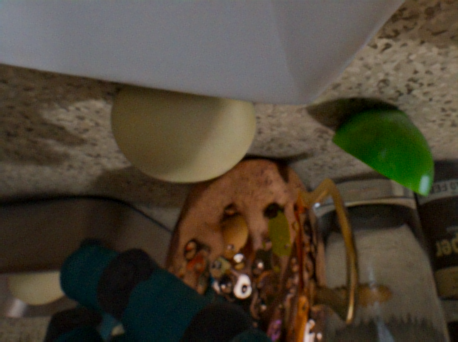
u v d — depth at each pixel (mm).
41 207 280
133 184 275
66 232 260
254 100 97
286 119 211
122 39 88
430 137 236
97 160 242
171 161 143
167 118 142
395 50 168
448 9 149
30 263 247
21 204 286
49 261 246
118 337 159
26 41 82
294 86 97
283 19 99
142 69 88
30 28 82
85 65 85
